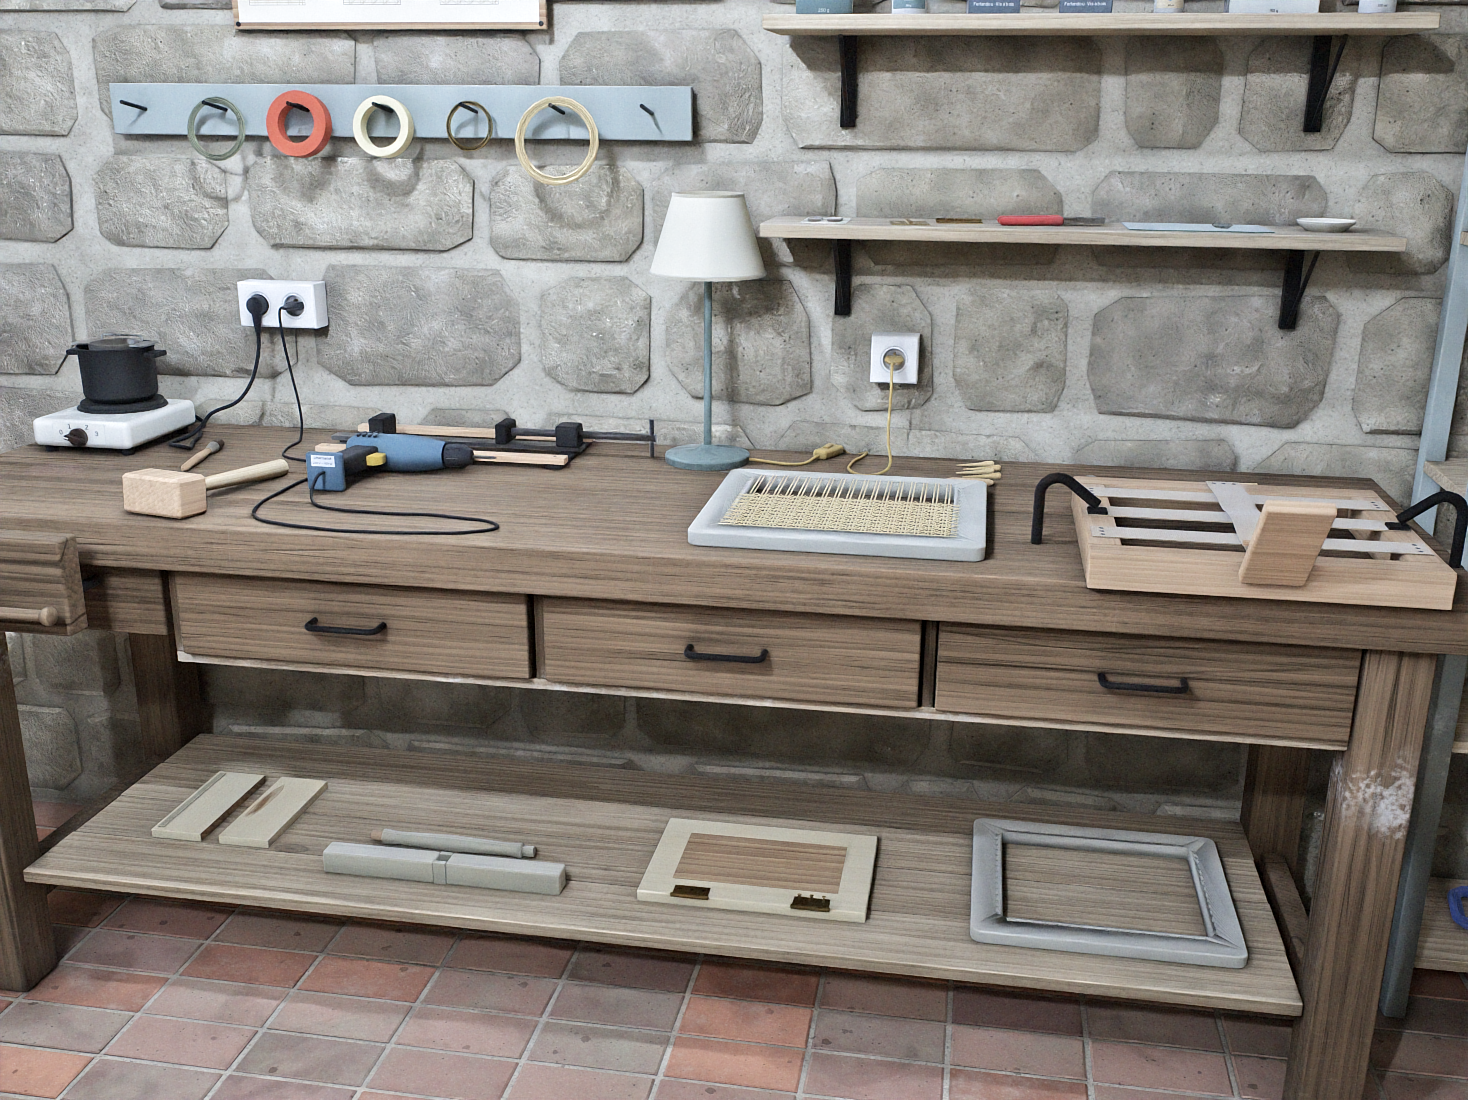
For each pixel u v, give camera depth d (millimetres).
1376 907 1994
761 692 2060
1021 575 1915
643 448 2619
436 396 2740
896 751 2784
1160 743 2678
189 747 2908
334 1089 2235
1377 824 1958
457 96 2517
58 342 2822
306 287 2642
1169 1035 2383
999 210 2446
